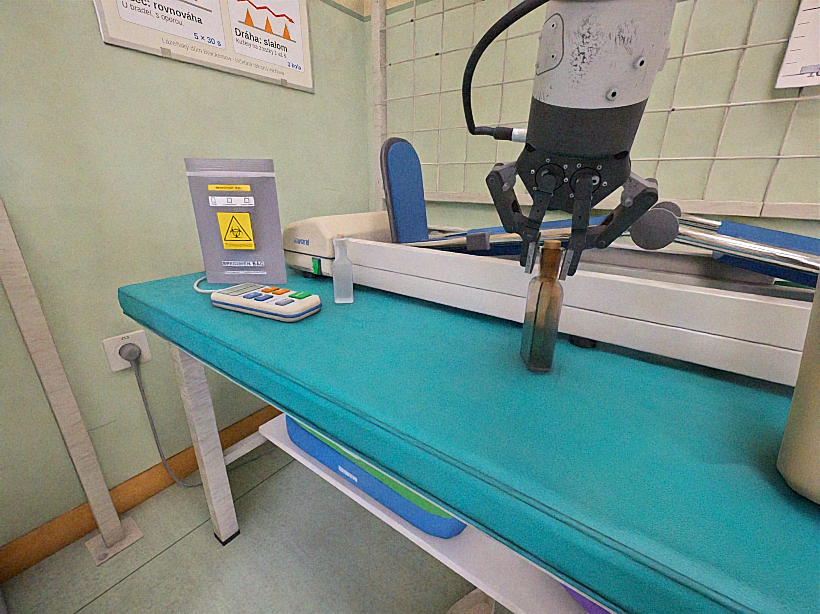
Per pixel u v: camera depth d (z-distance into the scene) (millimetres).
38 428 747
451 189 1173
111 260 786
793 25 668
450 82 1080
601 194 277
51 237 702
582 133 232
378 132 1238
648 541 199
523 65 951
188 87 834
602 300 403
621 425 292
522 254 347
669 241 376
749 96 725
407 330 473
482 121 1054
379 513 645
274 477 1020
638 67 203
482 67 1014
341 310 542
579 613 494
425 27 1080
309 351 412
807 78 646
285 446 799
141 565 785
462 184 1145
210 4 828
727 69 733
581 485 234
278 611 704
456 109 1091
